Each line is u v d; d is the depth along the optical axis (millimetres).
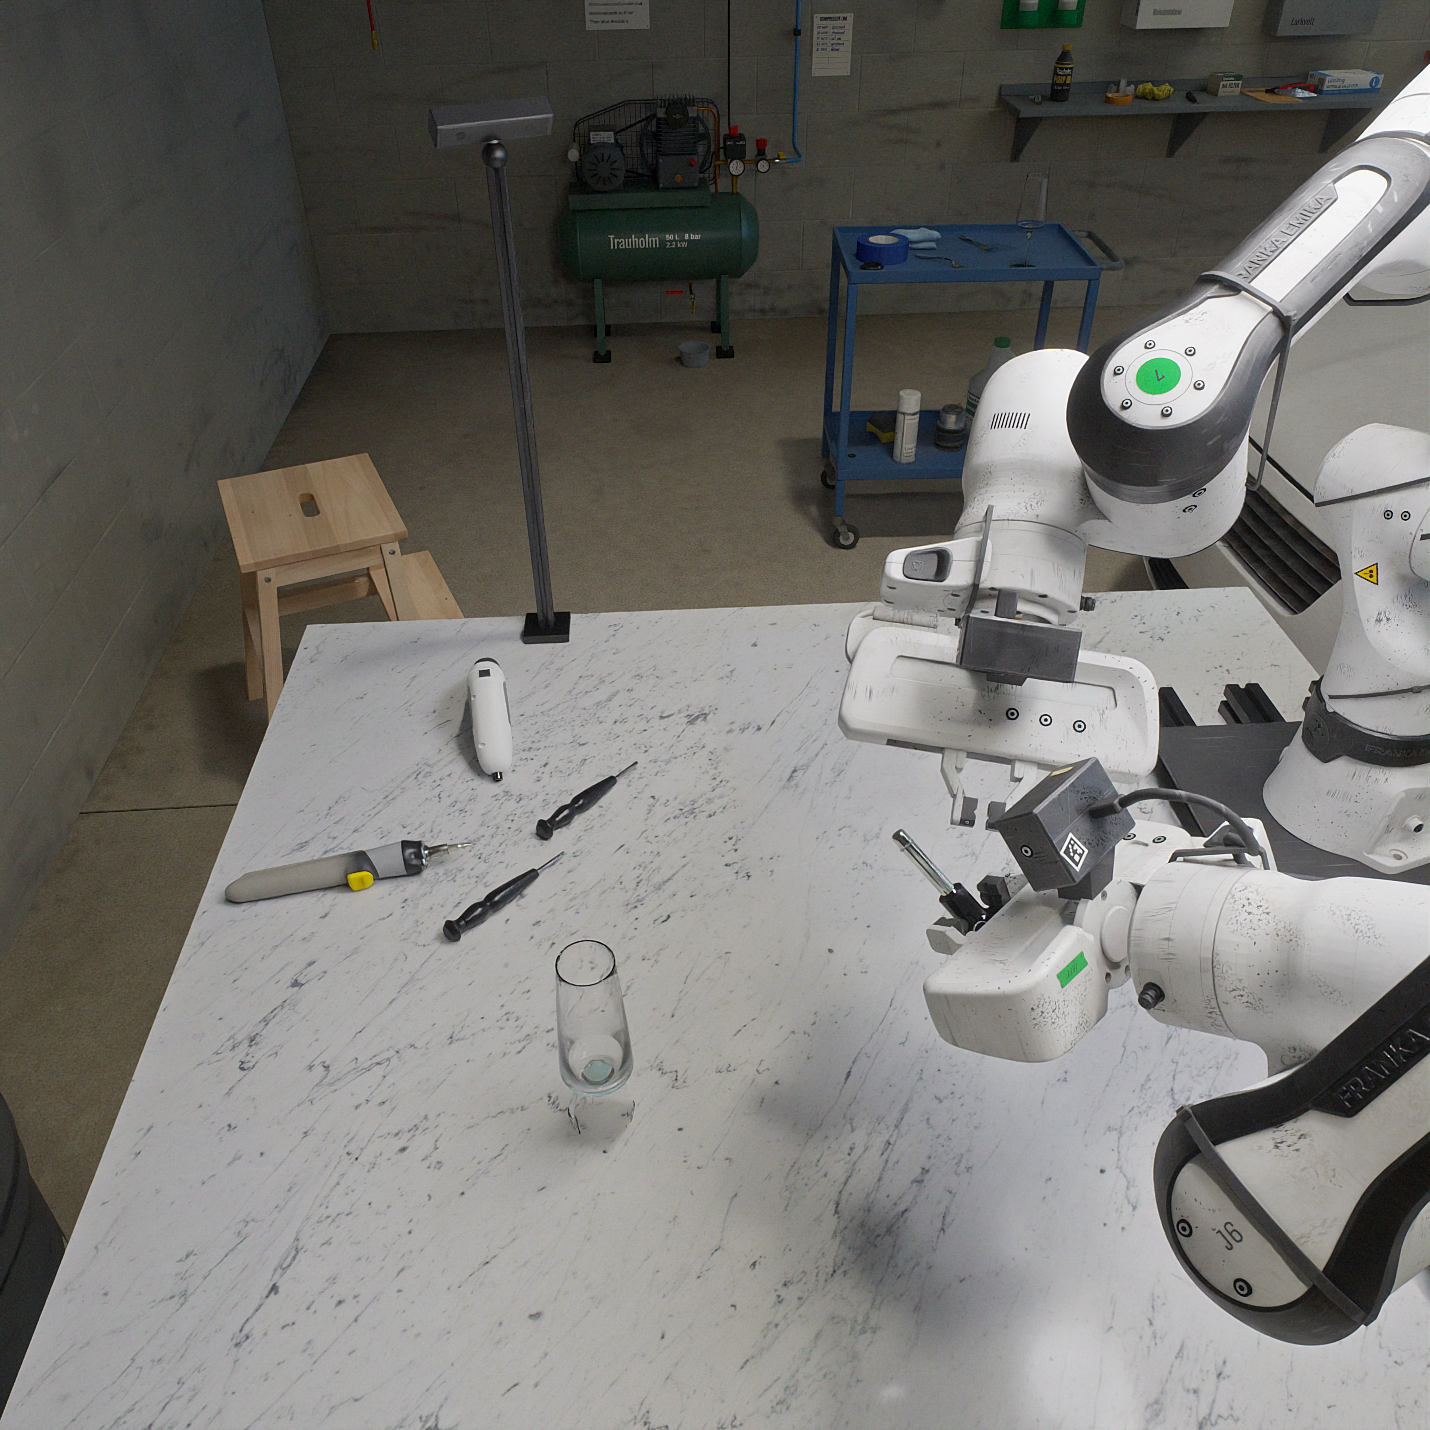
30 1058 2125
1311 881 582
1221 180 4949
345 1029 1065
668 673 1499
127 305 3035
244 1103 1005
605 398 4487
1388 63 4720
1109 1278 877
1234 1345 838
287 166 4556
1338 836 1155
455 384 4614
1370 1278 460
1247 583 2319
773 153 4765
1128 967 678
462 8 4388
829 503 3787
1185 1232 500
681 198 4493
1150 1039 1046
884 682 766
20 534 2454
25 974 2280
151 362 3172
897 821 1275
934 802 1299
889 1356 835
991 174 4872
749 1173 948
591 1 4399
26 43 2585
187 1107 1003
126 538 2959
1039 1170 947
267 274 4232
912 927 1154
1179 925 595
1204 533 749
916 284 5125
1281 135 4857
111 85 3007
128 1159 965
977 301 5189
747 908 1177
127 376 3014
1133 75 4682
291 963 1128
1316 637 2136
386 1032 1062
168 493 3240
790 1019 1068
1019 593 749
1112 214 5003
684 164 4454
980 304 5198
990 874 768
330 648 1554
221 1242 908
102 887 2463
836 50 4553
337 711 1444
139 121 3172
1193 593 1636
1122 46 4617
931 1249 896
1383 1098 456
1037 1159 955
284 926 1165
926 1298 867
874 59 4584
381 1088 1016
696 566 3481
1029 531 750
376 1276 885
